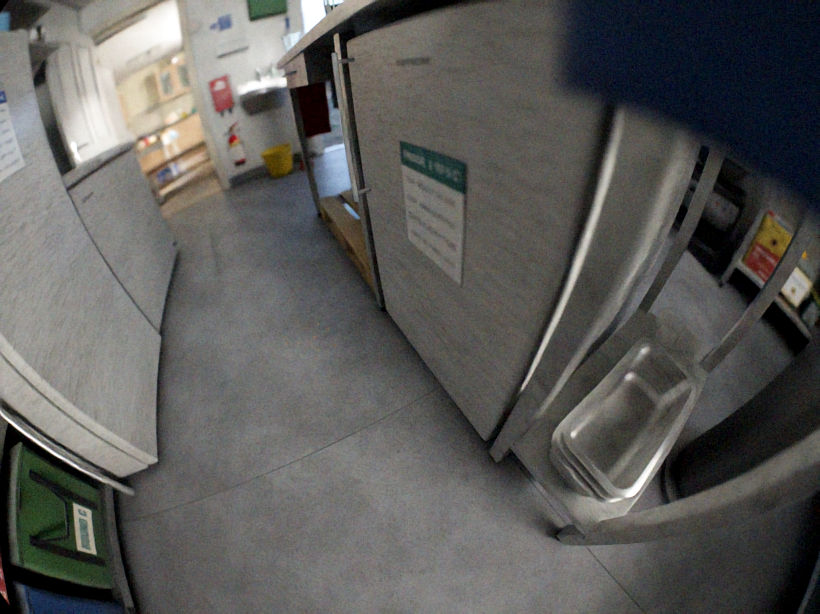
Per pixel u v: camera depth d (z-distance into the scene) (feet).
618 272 0.652
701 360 1.875
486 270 1.241
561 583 1.329
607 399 1.617
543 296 0.987
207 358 2.967
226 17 3.919
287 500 1.920
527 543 1.629
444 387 2.492
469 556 1.610
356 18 1.034
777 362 2.157
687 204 4.717
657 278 2.086
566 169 0.679
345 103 1.768
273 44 5.249
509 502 1.894
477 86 0.788
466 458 2.197
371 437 2.363
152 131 11.986
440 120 1.042
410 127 1.253
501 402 1.622
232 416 2.455
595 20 0.174
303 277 3.948
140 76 8.733
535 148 0.735
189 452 2.110
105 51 3.506
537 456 1.584
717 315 3.009
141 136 10.793
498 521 1.792
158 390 2.590
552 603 1.217
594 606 1.100
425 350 2.531
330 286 3.779
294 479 2.062
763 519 0.887
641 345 1.529
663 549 1.262
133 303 2.513
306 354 3.014
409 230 1.766
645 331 2.191
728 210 2.965
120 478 1.678
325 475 2.107
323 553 1.622
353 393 2.678
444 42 0.780
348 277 3.890
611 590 1.161
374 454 2.252
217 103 5.423
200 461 2.064
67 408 0.965
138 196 3.211
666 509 0.705
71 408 0.997
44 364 0.813
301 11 5.046
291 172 7.456
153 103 10.661
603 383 1.383
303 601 1.294
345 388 2.718
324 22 1.232
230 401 2.576
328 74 2.164
